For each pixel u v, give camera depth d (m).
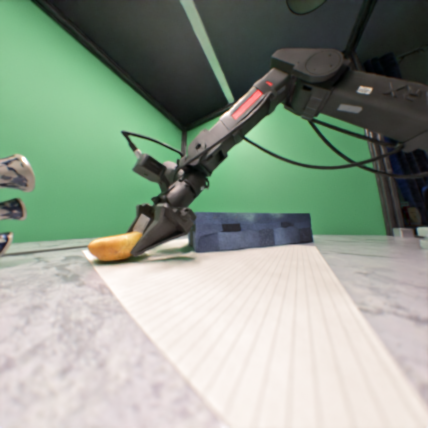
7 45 0.283
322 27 0.852
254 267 0.150
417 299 0.071
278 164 0.587
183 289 0.101
